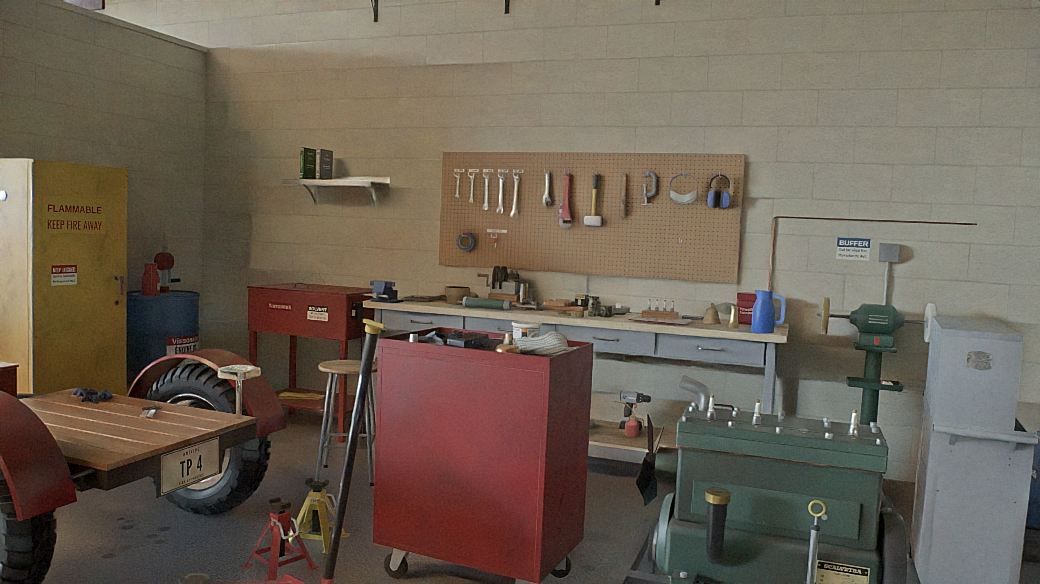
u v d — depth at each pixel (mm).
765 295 3838
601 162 4649
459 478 2782
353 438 2329
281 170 5495
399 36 5109
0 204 4059
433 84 5038
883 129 4117
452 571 3079
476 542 2767
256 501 3744
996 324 3004
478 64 4920
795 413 4359
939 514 2776
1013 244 3929
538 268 4828
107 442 2772
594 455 4213
